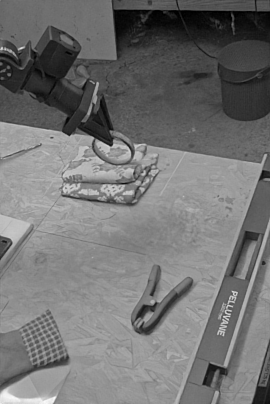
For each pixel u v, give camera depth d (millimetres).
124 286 1106
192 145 2873
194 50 3562
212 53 3501
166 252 1152
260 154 2741
